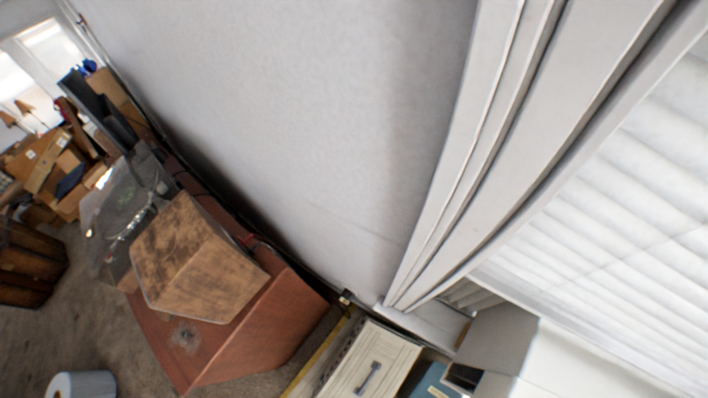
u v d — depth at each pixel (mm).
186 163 1720
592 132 58
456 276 223
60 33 1592
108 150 1023
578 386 176
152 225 303
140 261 265
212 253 301
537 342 225
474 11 66
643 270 95
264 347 618
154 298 234
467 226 156
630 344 145
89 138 1116
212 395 836
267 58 161
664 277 85
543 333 230
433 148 141
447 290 505
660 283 89
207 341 397
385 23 93
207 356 377
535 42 51
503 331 325
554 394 180
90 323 974
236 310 425
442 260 218
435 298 579
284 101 197
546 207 133
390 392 672
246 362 548
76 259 1278
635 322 127
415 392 671
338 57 127
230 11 134
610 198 91
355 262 480
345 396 671
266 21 128
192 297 297
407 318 552
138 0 187
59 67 1814
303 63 146
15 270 794
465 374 341
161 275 254
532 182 96
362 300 935
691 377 100
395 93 126
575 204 114
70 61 1890
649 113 54
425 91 113
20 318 898
